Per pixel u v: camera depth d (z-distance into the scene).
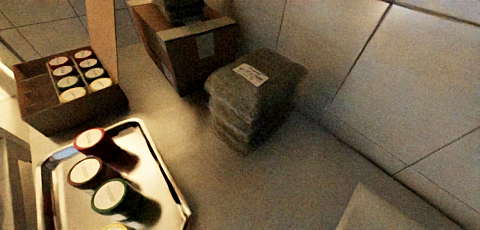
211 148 0.407
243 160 0.391
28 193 0.521
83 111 0.420
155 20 0.451
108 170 0.317
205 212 0.319
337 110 0.435
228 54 0.518
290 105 0.406
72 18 0.746
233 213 0.321
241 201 0.335
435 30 0.252
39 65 0.493
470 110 0.263
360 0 0.301
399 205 0.347
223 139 0.396
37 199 0.299
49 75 0.475
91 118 0.442
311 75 0.445
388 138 0.372
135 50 0.664
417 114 0.314
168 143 0.409
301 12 0.389
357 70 0.357
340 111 0.429
